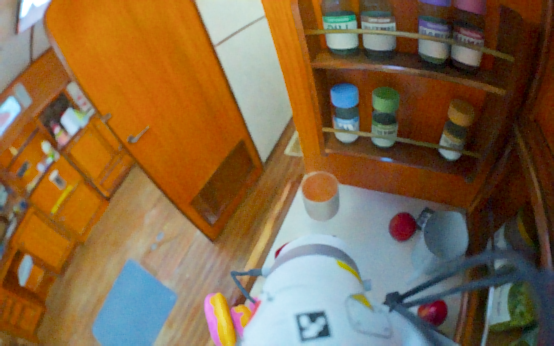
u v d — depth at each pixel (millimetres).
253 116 1654
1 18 277
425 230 394
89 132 1892
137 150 935
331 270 129
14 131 1197
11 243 1126
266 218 1617
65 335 1247
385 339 85
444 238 377
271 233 473
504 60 139
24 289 1333
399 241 391
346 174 504
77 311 1420
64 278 1726
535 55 103
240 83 1440
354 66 245
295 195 556
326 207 445
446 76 190
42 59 1180
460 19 161
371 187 499
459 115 227
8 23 365
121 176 2384
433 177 384
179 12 857
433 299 82
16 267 1411
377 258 406
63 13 423
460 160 290
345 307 97
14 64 795
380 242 425
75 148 1774
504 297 188
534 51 109
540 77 109
